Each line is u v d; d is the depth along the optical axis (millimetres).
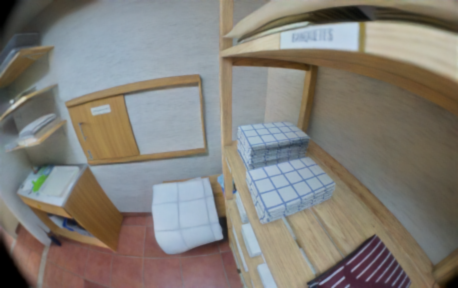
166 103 968
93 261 641
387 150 320
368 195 352
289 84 839
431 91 54
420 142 200
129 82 810
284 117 950
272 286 349
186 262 1026
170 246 703
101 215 926
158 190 991
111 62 695
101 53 631
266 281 371
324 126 615
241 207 659
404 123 253
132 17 604
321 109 620
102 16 498
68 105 628
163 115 1000
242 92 1095
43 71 390
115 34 614
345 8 118
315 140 686
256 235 290
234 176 469
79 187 733
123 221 1272
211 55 906
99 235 767
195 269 974
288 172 401
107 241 841
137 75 810
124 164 1066
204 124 1129
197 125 1116
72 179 686
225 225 1472
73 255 530
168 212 831
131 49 712
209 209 890
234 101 1111
